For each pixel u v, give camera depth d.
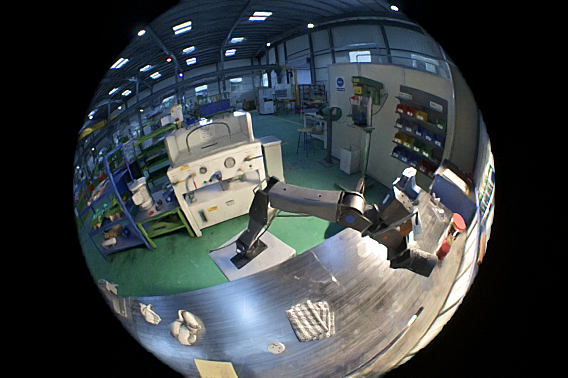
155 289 1.031
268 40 11.958
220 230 1.858
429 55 2.187
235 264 0.676
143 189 1.366
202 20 3.934
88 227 1.438
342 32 6.101
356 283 0.470
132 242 1.320
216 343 0.287
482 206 0.182
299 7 4.210
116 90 5.985
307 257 0.604
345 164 2.718
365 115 2.235
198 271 1.351
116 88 5.487
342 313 0.382
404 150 1.773
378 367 0.119
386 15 1.965
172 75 13.550
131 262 1.229
